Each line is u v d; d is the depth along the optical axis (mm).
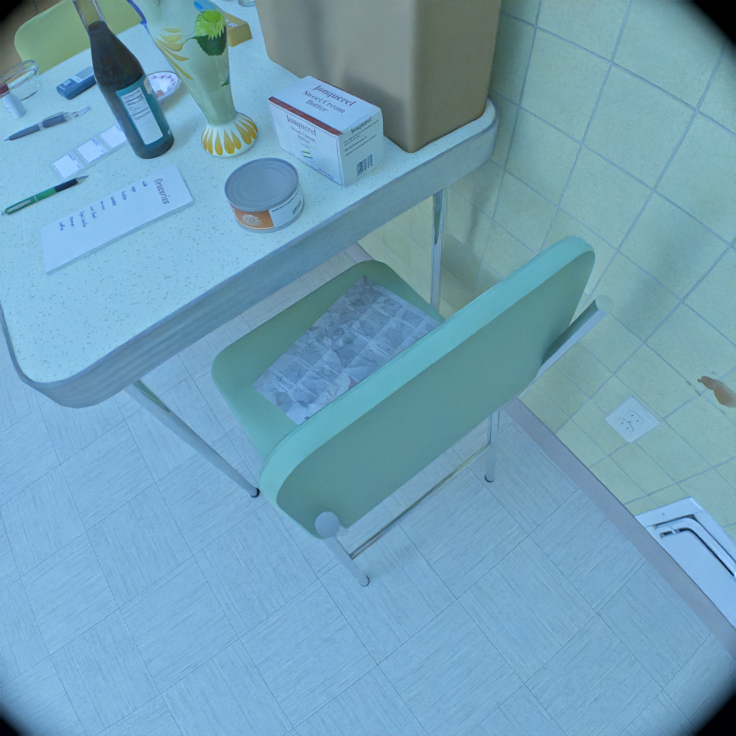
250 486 1037
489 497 1052
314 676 905
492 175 699
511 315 354
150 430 1208
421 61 429
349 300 788
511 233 746
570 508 1022
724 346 514
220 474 1134
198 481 1130
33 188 579
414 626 937
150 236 503
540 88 525
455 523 1032
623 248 569
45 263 494
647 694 819
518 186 666
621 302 627
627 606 910
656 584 923
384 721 854
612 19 394
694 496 714
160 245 495
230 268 468
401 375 317
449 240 919
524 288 344
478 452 889
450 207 847
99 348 435
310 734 851
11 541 1087
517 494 1049
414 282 1176
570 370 830
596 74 452
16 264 508
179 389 1261
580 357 783
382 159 526
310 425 305
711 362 545
